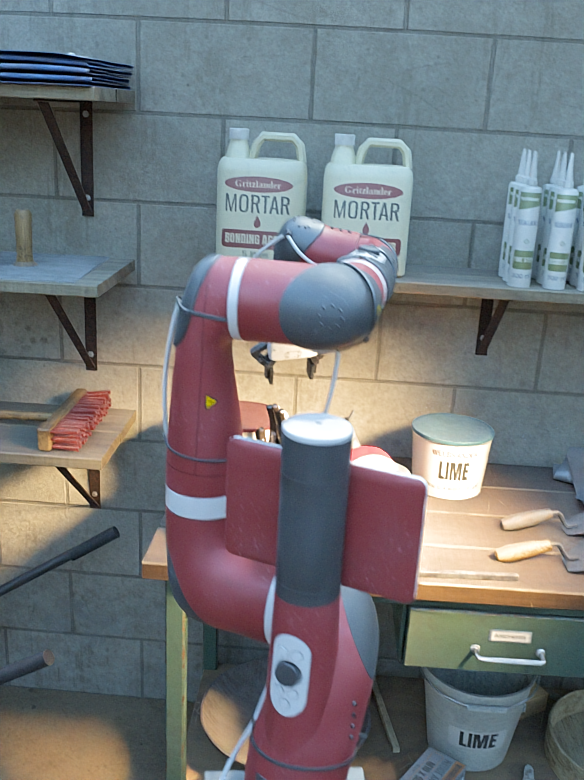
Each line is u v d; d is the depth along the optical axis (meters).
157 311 2.108
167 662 1.697
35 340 2.150
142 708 2.440
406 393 2.140
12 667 1.706
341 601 1.055
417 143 1.947
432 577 1.598
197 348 1.018
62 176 2.015
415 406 2.150
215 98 1.940
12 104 1.968
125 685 2.473
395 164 1.965
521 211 1.773
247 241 1.824
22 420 2.072
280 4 1.869
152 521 2.295
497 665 1.653
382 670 2.407
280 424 1.802
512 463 2.185
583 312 2.050
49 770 2.189
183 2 1.879
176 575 1.124
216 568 1.099
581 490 1.985
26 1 1.895
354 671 1.033
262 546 1.040
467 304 2.060
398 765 2.008
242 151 1.805
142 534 2.310
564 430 2.149
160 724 2.381
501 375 2.112
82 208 2.016
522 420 2.146
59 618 2.411
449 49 1.880
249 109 1.944
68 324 1.925
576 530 1.786
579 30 1.852
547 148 1.935
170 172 1.999
